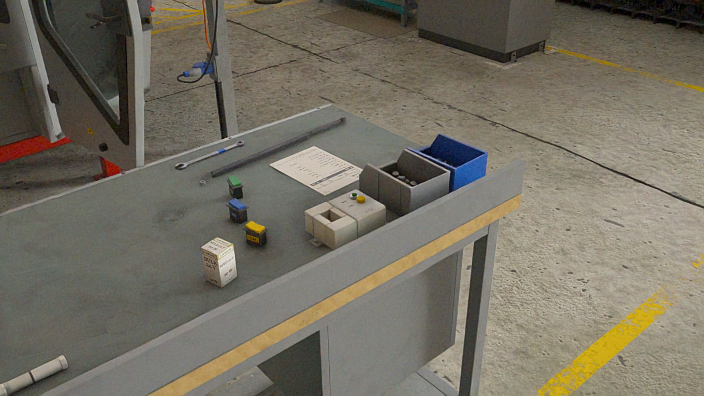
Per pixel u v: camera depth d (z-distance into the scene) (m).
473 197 1.383
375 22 5.818
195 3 6.453
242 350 1.099
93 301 1.189
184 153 1.694
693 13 5.557
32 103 2.739
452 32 5.126
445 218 1.344
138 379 0.976
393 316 1.531
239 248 1.327
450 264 1.607
